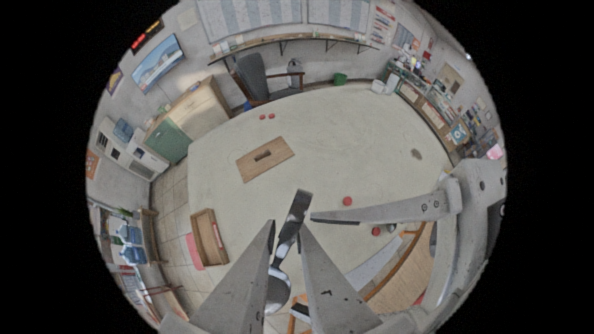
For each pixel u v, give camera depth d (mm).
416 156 393
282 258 65
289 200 360
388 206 51
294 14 514
